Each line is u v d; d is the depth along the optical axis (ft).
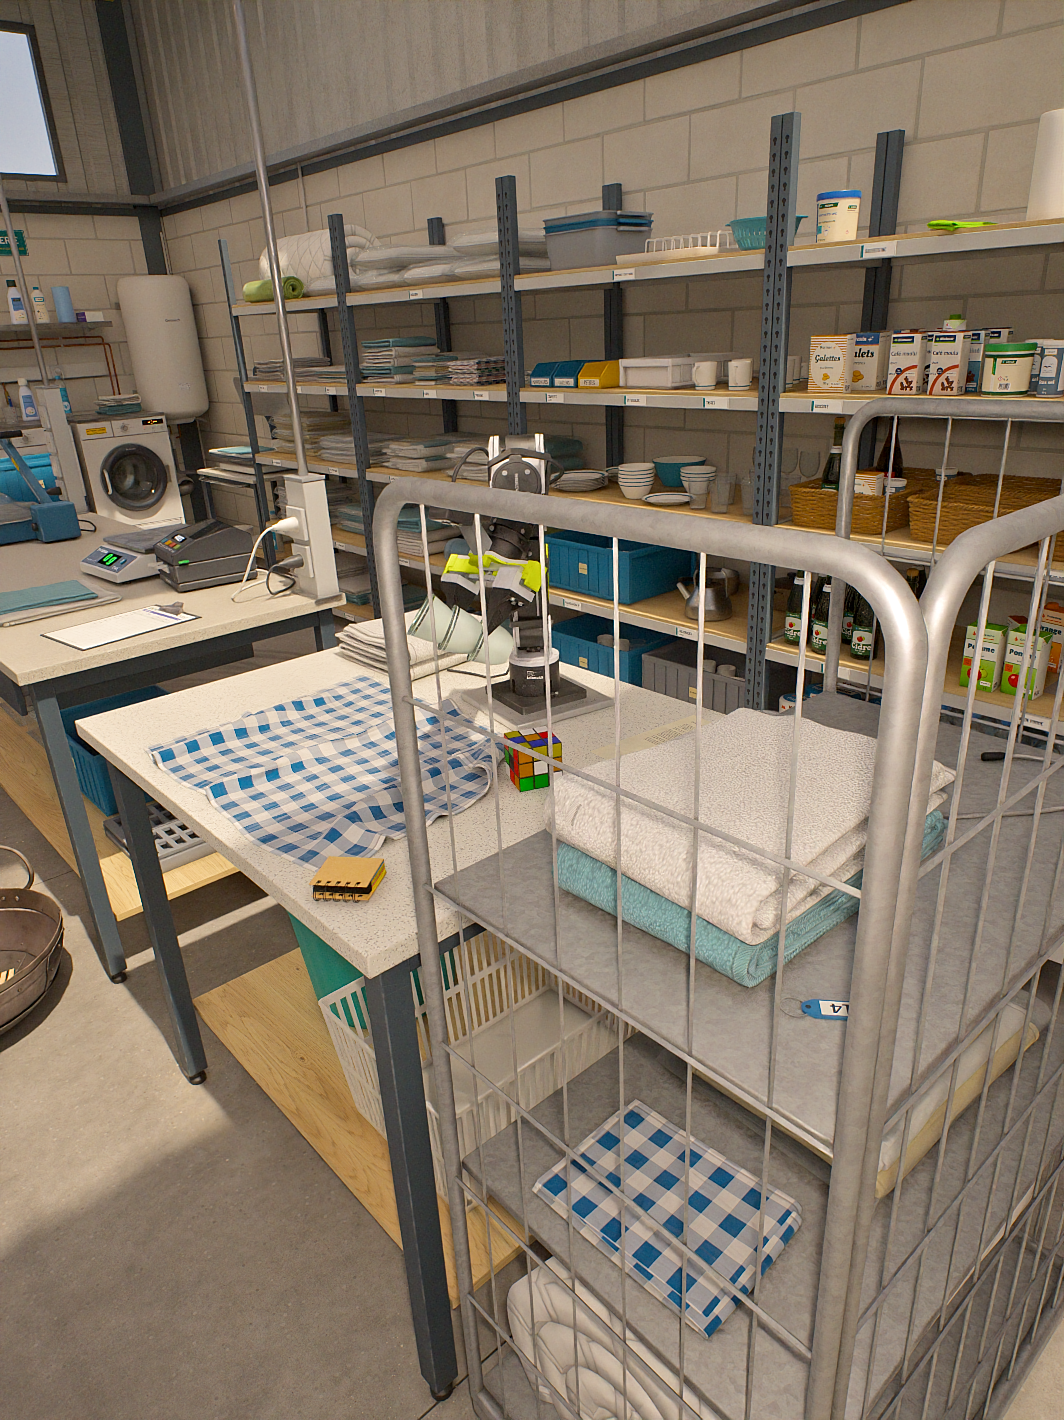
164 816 9.227
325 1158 5.558
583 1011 6.569
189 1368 5.080
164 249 22.605
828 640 4.660
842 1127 2.031
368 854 4.221
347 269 14.241
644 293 12.639
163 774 5.122
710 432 12.509
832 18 9.805
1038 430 9.511
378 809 4.522
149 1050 7.376
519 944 2.952
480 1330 5.197
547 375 12.219
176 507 22.286
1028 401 3.682
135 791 6.060
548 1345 3.864
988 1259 4.796
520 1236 4.988
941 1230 3.394
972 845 3.330
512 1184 3.662
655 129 11.778
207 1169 6.292
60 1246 5.807
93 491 20.967
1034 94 8.699
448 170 14.746
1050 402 3.622
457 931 3.831
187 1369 5.076
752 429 12.008
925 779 1.742
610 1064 4.227
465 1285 4.002
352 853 4.238
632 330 12.967
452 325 15.762
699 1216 3.438
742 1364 2.995
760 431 9.595
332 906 3.865
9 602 8.312
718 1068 2.406
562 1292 3.617
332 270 15.702
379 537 2.733
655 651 12.205
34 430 19.860
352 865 4.009
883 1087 2.036
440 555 15.144
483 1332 5.186
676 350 12.522
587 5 12.242
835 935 2.890
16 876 9.907
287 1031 6.543
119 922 9.028
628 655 12.208
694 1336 3.084
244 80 6.979
